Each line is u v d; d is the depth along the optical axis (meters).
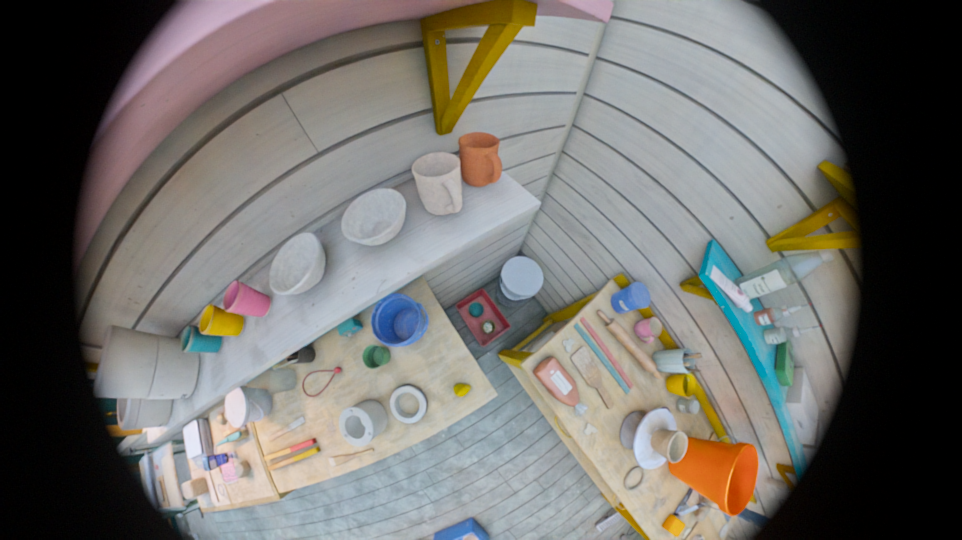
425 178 0.250
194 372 0.163
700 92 0.161
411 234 0.318
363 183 0.333
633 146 0.386
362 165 0.301
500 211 0.338
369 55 0.161
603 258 0.726
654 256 0.494
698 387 0.406
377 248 0.307
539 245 1.134
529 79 0.310
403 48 0.173
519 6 0.073
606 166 0.504
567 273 1.018
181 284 0.160
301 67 0.123
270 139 0.165
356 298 0.266
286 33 0.051
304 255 0.281
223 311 0.196
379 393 0.559
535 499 0.805
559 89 0.366
